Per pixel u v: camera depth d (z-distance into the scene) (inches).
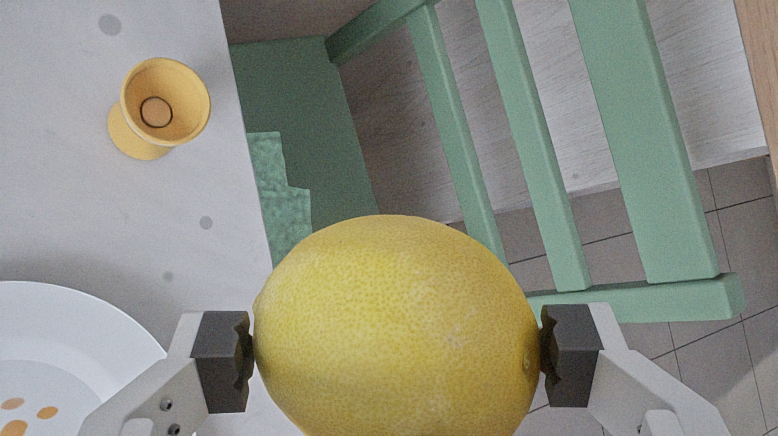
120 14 17.41
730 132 26.55
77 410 15.44
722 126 26.77
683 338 73.89
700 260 21.48
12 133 15.74
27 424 14.89
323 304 5.64
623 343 5.71
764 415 79.70
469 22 37.44
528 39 34.18
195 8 18.48
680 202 21.55
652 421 4.98
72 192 16.23
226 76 18.68
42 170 15.96
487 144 37.79
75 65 16.66
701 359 75.02
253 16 40.27
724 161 50.49
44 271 15.69
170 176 17.51
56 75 16.41
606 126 22.98
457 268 5.68
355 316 5.48
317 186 32.72
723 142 26.84
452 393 5.34
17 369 14.94
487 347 5.48
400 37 42.68
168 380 5.51
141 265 16.83
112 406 5.28
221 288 17.80
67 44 16.63
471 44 37.58
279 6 39.59
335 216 33.01
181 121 16.21
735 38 25.83
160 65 15.57
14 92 15.88
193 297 17.39
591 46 22.70
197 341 5.90
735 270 80.64
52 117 16.23
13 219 15.51
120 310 15.67
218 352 5.79
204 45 18.47
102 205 16.55
